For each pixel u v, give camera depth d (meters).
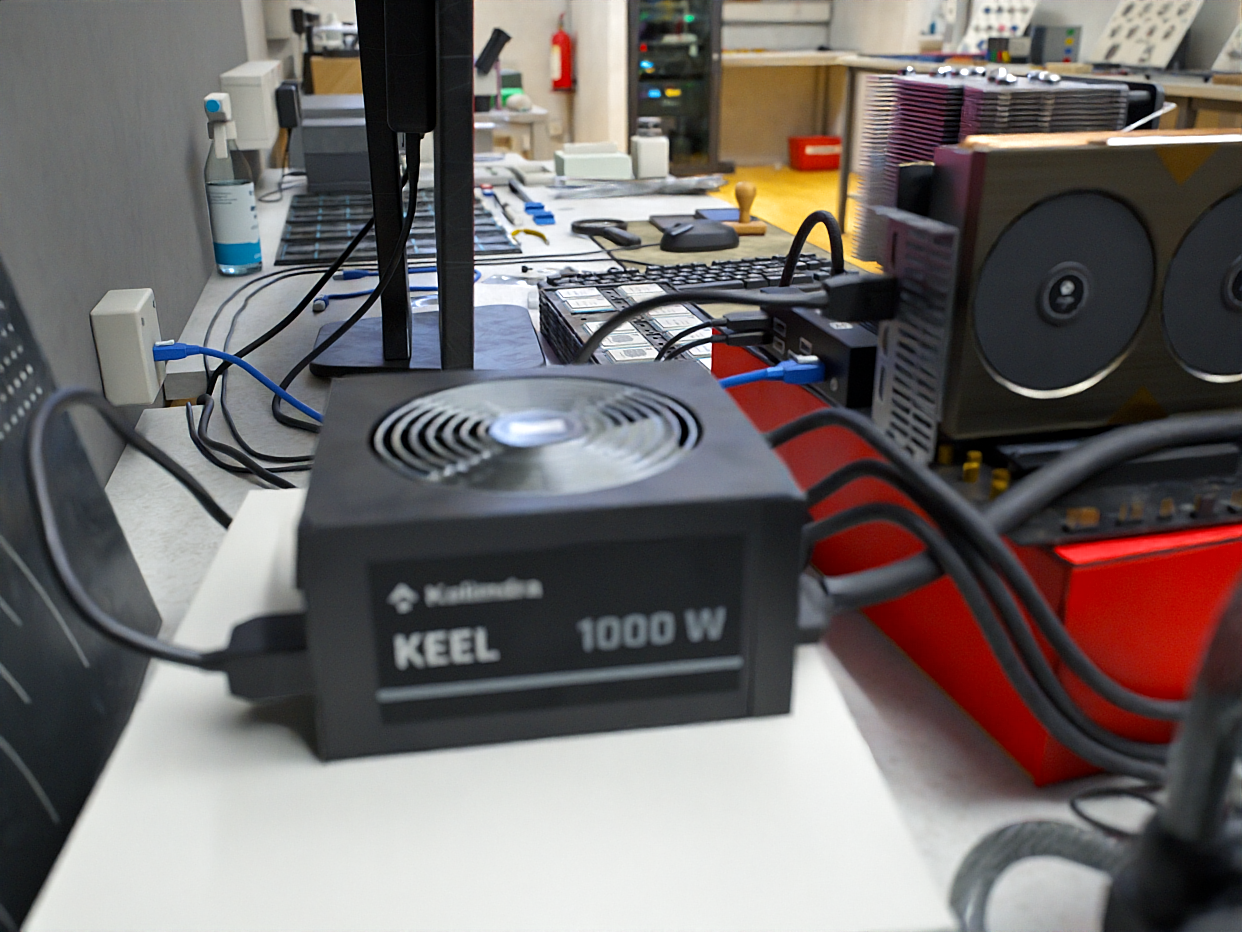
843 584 0.412
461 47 0.620
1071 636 0.430
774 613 0.368
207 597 0.465
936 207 0.488
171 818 0.337
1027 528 0.435
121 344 0.768
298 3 3.780
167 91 1.178
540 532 0.343
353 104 2.554
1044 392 0.491
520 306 1.159
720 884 0.311
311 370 0.978
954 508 0.409
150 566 0.643
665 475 0.365
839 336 0.571
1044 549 0.435
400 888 0.310
